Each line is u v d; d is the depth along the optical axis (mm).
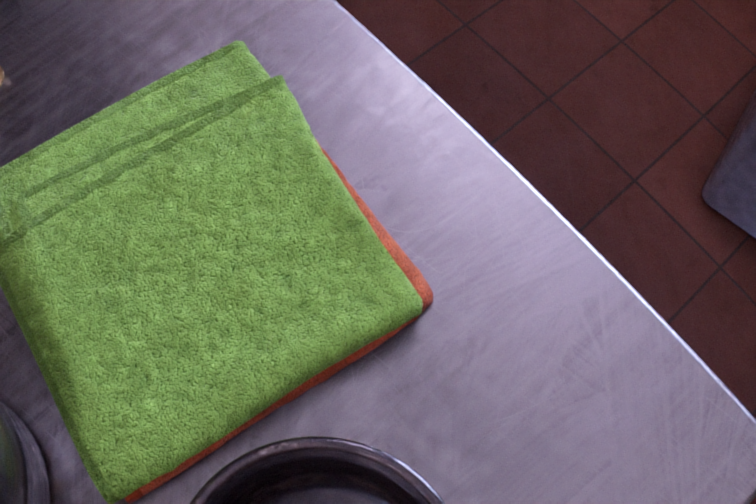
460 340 345
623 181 1365
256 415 325
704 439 328
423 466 325
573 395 336
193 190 350
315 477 300
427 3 1501
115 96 389
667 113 1418
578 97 1427
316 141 360
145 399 316
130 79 393
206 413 314
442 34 1474
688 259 1313
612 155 1384
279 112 364
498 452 327
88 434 312
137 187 350
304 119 366
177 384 318
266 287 334
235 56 385
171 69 395
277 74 394
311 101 388
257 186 351
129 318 328
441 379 339
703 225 1336
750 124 1138
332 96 389
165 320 328
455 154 378
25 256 339
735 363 1245
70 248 340
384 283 331
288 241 341
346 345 322
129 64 396
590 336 346
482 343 345
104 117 374
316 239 342
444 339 345
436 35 1473
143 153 357
